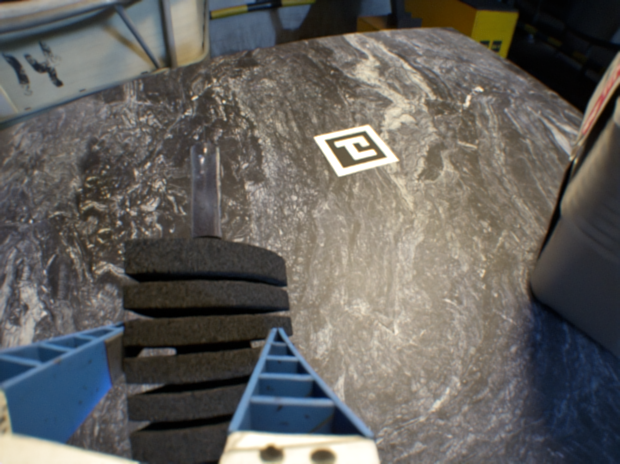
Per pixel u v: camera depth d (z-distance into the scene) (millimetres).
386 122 506
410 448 239
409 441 243
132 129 517
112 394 265
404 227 379
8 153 509
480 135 489
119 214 400
